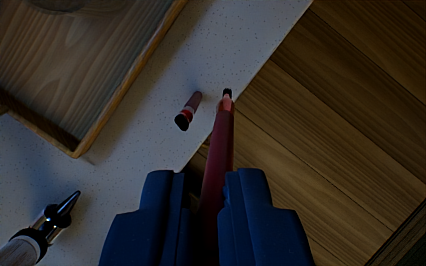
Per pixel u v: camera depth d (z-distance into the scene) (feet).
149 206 0.286
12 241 1.097
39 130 1.213
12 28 1.238
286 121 4.139
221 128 0.542
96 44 1.242
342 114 4.114
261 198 0.297
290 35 3.981
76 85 1.266
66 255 1.392
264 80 4.067
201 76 1.269
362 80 4.046
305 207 4.306
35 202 1.359
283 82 4.067
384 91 4.062
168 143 1.311
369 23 3.943
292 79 4.059
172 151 1.316
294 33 3.976
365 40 3.974
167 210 0.283
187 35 1.247
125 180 1.338
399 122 4.116
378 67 4.019
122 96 1.240
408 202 4.271
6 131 1.316
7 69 1.262
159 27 1.148
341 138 4.160
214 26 1.240
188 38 1.248
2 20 1.234
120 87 1.182
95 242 1.381
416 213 4.283
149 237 0.247
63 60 1.253
